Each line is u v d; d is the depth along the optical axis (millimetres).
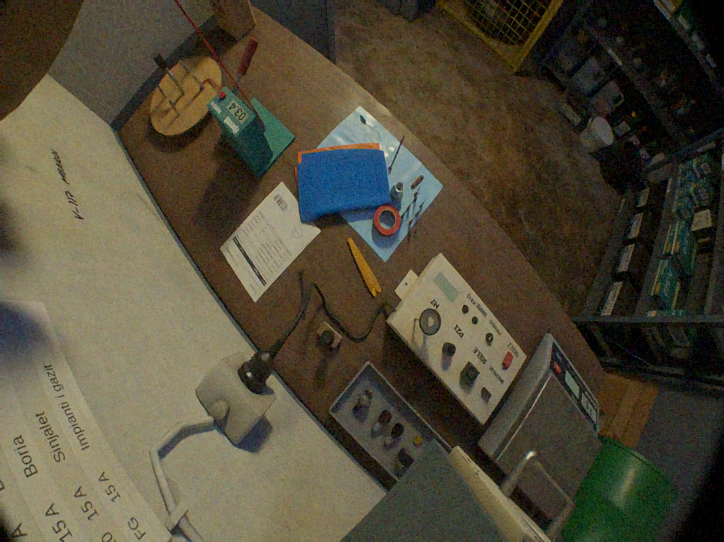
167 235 547
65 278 198
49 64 100
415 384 543
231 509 196
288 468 322
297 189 607
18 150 207
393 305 568
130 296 290
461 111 1610
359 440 513
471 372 478
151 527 122
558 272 1448
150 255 413
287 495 275
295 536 227
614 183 1542
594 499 617
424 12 1754
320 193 593
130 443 160
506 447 431
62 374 137
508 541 70
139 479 145
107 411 160
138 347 246
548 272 1449
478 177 1540
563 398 439
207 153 626
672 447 628
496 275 574
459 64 1672
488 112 1612
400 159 615
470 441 520
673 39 895
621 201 1520
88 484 106
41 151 256
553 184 1536
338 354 555
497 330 503
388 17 1741
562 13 1457
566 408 436
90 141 440
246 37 684
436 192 602
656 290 880
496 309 563
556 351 503
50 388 121
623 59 1095
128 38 519
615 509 537
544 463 116
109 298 249
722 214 605
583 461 415
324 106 640
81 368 161
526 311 561
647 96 1062
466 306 509
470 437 522
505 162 1556
